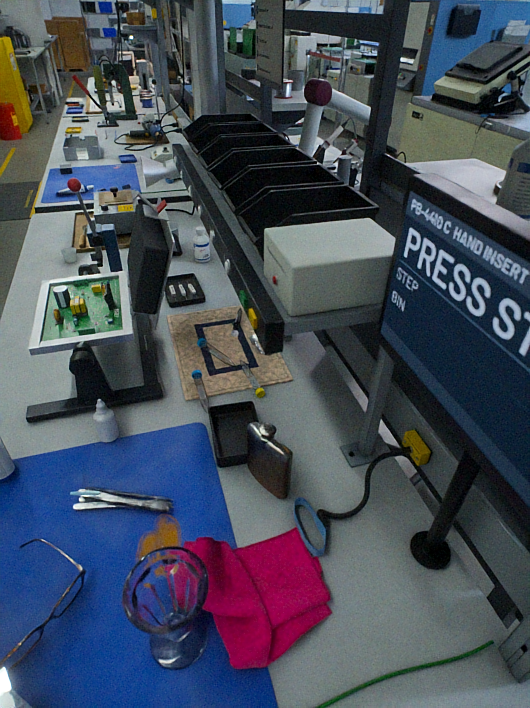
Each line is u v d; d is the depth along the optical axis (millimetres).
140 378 976
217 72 1463
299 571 641
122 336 866
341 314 569
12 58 6172
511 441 392
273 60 970
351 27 846
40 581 630
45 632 579
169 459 802
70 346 846
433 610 612
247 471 788
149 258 811
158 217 856
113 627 585
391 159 827
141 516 712
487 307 393
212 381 967
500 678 551
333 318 568
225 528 699
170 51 2499
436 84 3558
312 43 7962
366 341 1014
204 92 1478
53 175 2080
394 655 568
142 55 7973
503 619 744
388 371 692
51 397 924
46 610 600
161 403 917
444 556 666
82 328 867
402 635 587
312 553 669
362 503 718
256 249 667
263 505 735
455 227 415
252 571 641
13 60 6215
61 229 1599
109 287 946
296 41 7941
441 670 557
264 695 531
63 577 635
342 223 624
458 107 3430
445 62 4940
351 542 687
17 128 6174
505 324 376
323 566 657
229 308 1198
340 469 795
